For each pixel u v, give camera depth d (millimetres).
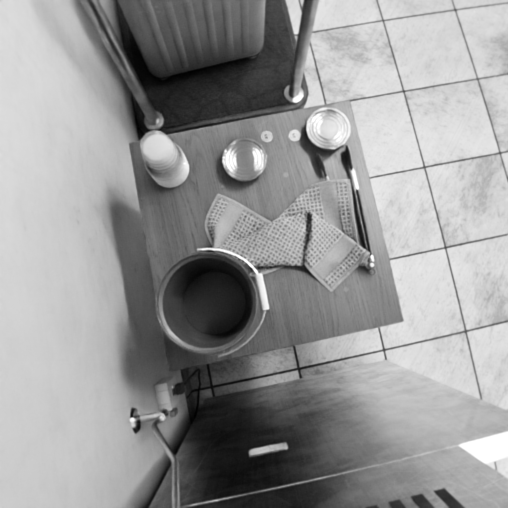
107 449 730
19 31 702
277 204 919
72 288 730
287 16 1526
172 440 1188
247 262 781
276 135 937
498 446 650
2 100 604
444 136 1729
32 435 512
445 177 1708
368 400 1018
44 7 844
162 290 750
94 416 707
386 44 1775
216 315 888
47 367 587
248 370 1621
